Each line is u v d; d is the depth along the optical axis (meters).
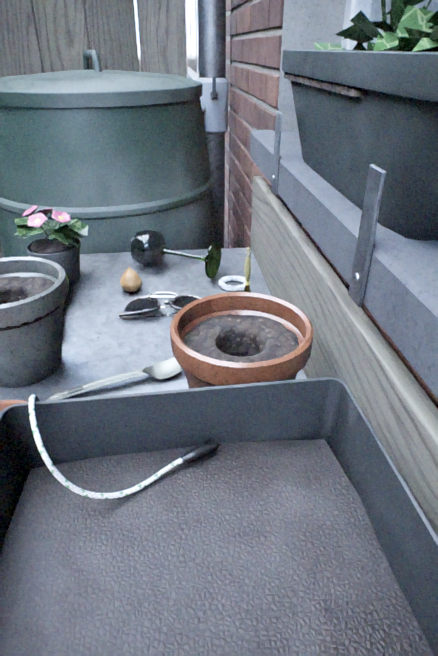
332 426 0.365
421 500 0.316
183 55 1.320
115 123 0.892
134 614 0.254
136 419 0.343
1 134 0.931
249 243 1.193
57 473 0.297
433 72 0.272
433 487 0.300
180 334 0.485
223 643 0.242
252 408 0.353
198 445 0.363
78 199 0.934
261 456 0.355
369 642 0.243
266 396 0.349
